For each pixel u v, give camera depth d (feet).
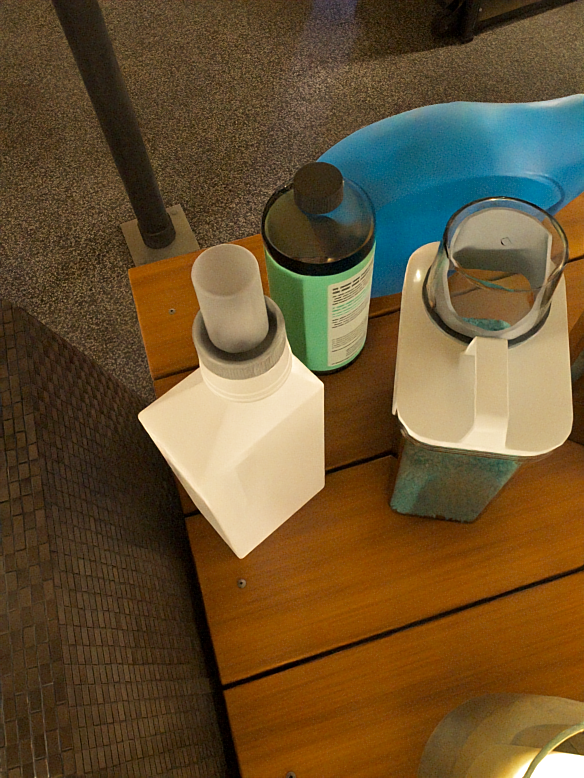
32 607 1.089
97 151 5.914
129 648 1.263
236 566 1.691
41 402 1.311
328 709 1.521
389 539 1.703
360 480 1.783
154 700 1.277
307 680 1.553
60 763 0.978
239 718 1.522
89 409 1.513
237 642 1.603
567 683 1.520
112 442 1.565
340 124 5.912
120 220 5.504
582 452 1.787
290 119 5.978
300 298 1.573
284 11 6.749
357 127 5.882
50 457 1.260
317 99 6.087
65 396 1.421
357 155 1.564
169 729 1.290
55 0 3.487
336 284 1.515
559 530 1.690
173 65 6.432
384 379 1.925
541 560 1.657
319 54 6.393
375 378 1.928
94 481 1.396
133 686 1.222
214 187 5.626
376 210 1.538
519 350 1.247
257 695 1.543
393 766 1.460
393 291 1.912
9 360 1.323
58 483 1.250
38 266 5.315
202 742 1.410
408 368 1.241
